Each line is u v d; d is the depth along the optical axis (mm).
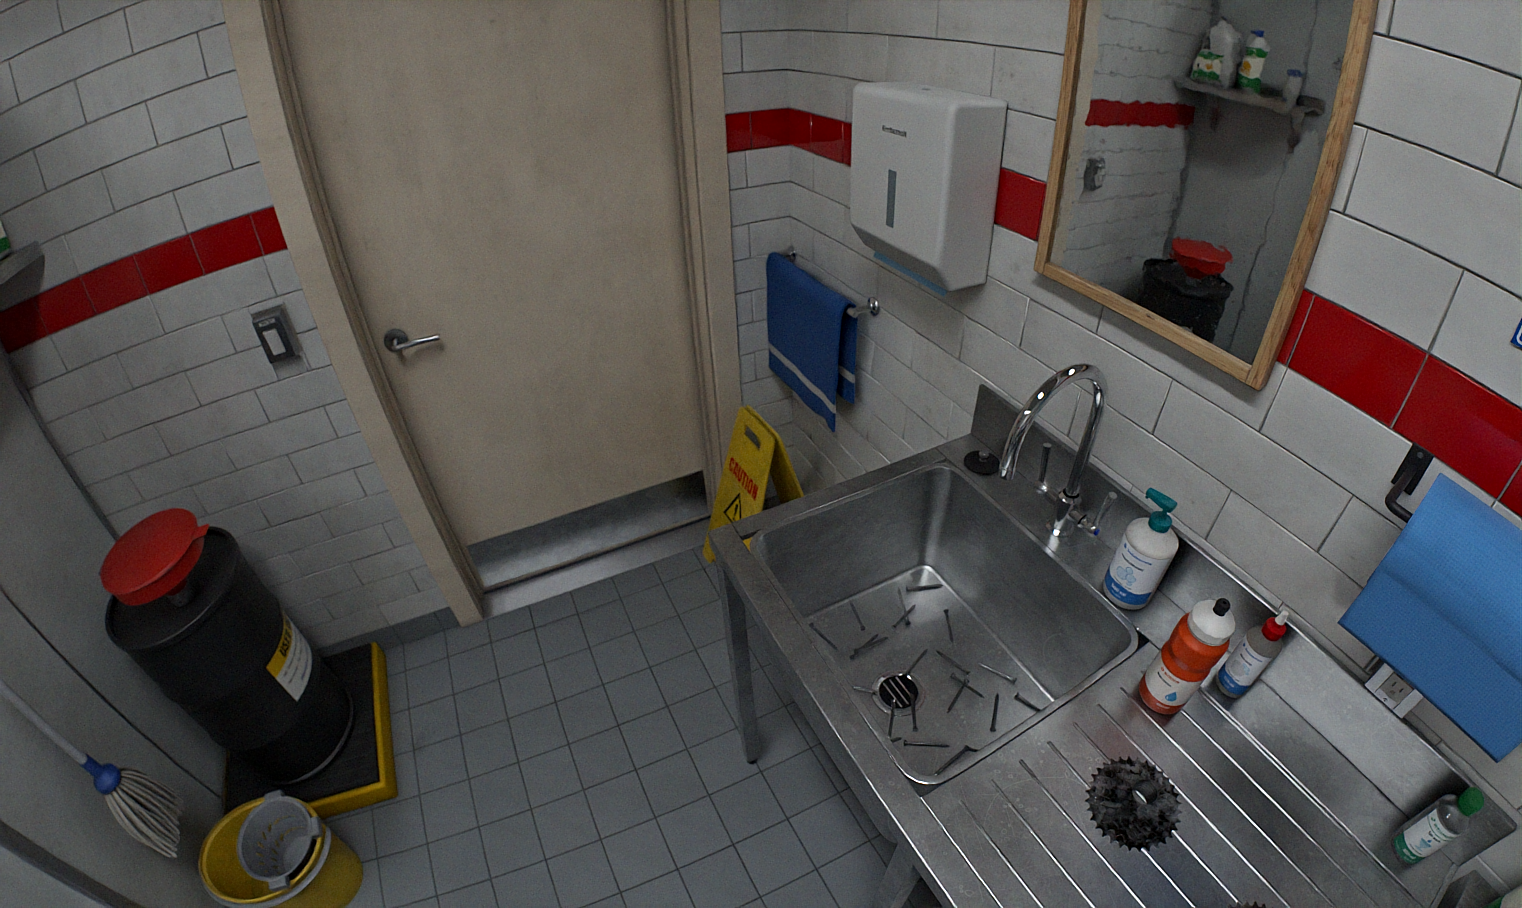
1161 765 700
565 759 1599
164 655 1000
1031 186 973
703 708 1744
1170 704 741
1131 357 898
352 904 1192
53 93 735
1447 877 463
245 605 1187
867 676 1150
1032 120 922
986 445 1265
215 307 1152
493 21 1239
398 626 1846
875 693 1117
